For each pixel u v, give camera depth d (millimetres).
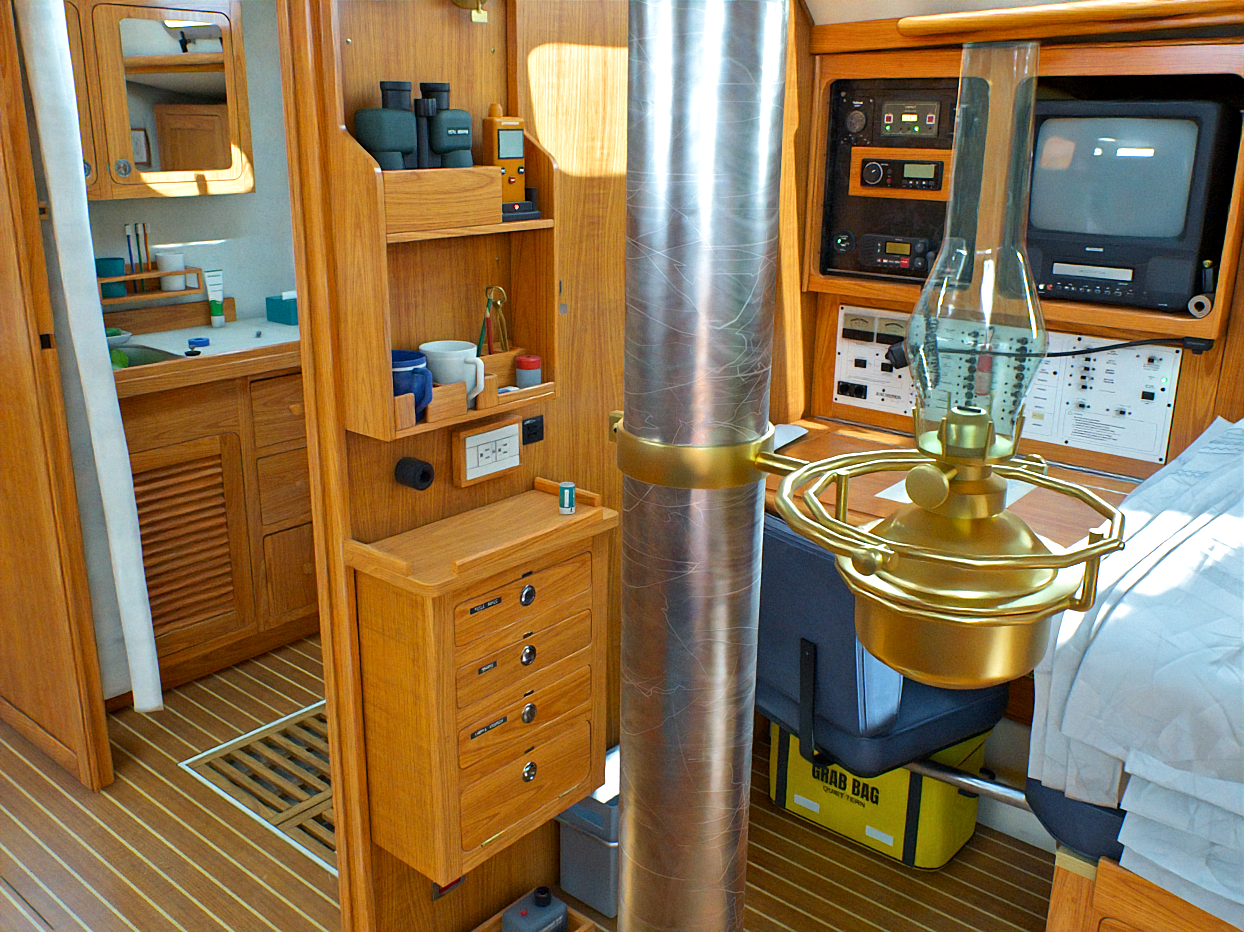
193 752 2677
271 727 2791
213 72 3020
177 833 2377
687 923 646
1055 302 2172
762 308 558
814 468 559
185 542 2867
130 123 2880
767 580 1922
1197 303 2009
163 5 2888
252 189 3175
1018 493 2098
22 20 2134
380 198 1471
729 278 542
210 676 3035
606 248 1979
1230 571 1542
